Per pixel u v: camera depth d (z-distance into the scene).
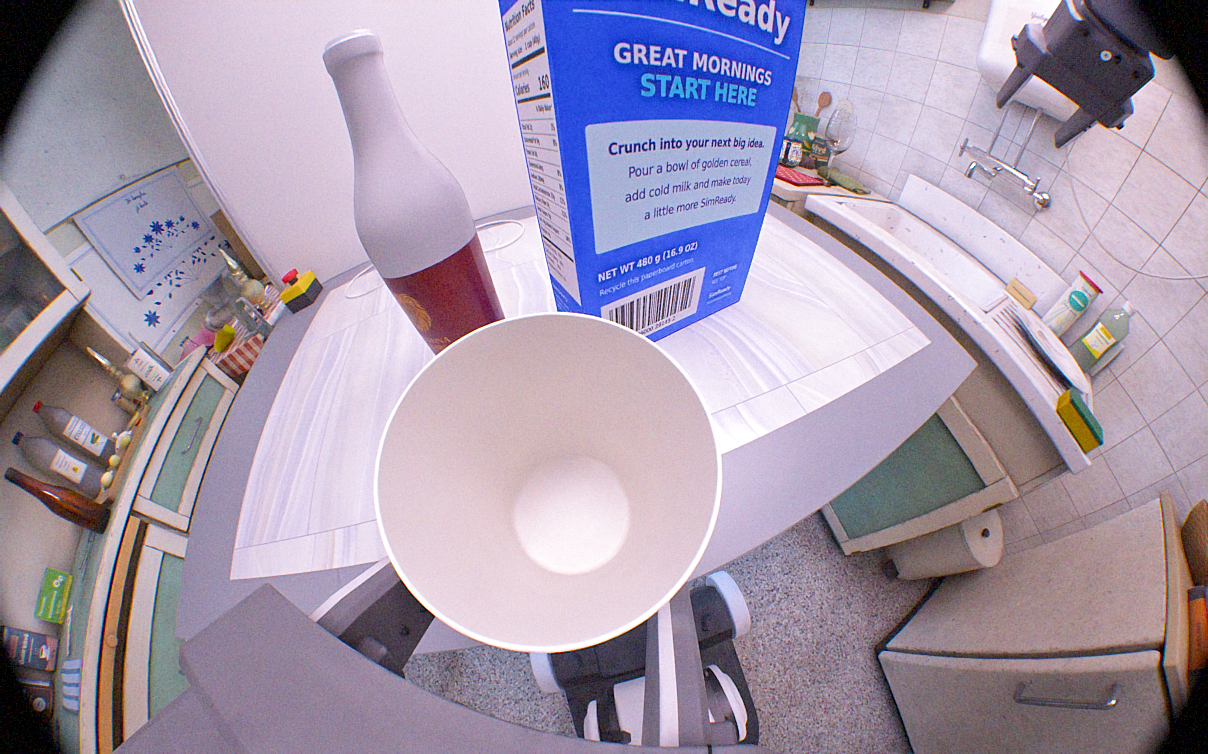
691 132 0.145
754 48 0.109
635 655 0.553
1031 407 0.194
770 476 0.204
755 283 0.354
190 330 0.502
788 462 0.209
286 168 0.288
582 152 0.128
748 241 0.256
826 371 0.261
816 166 0.753
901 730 0.341
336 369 0.306
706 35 0.096
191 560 0.130
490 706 0.576
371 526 0.189
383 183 0.117
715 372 0.267
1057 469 0.154
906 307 0.329
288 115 0.224
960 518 0.342
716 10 0.084
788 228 0.473
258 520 0.179
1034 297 0.272
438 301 0.180
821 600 0.703
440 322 0.194
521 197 0.558
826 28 0.458
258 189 0.278
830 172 0.647
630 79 0.106
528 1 0.068
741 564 0.818
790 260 0.395
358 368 0.302
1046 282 0.245
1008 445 0.252
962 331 0.321
